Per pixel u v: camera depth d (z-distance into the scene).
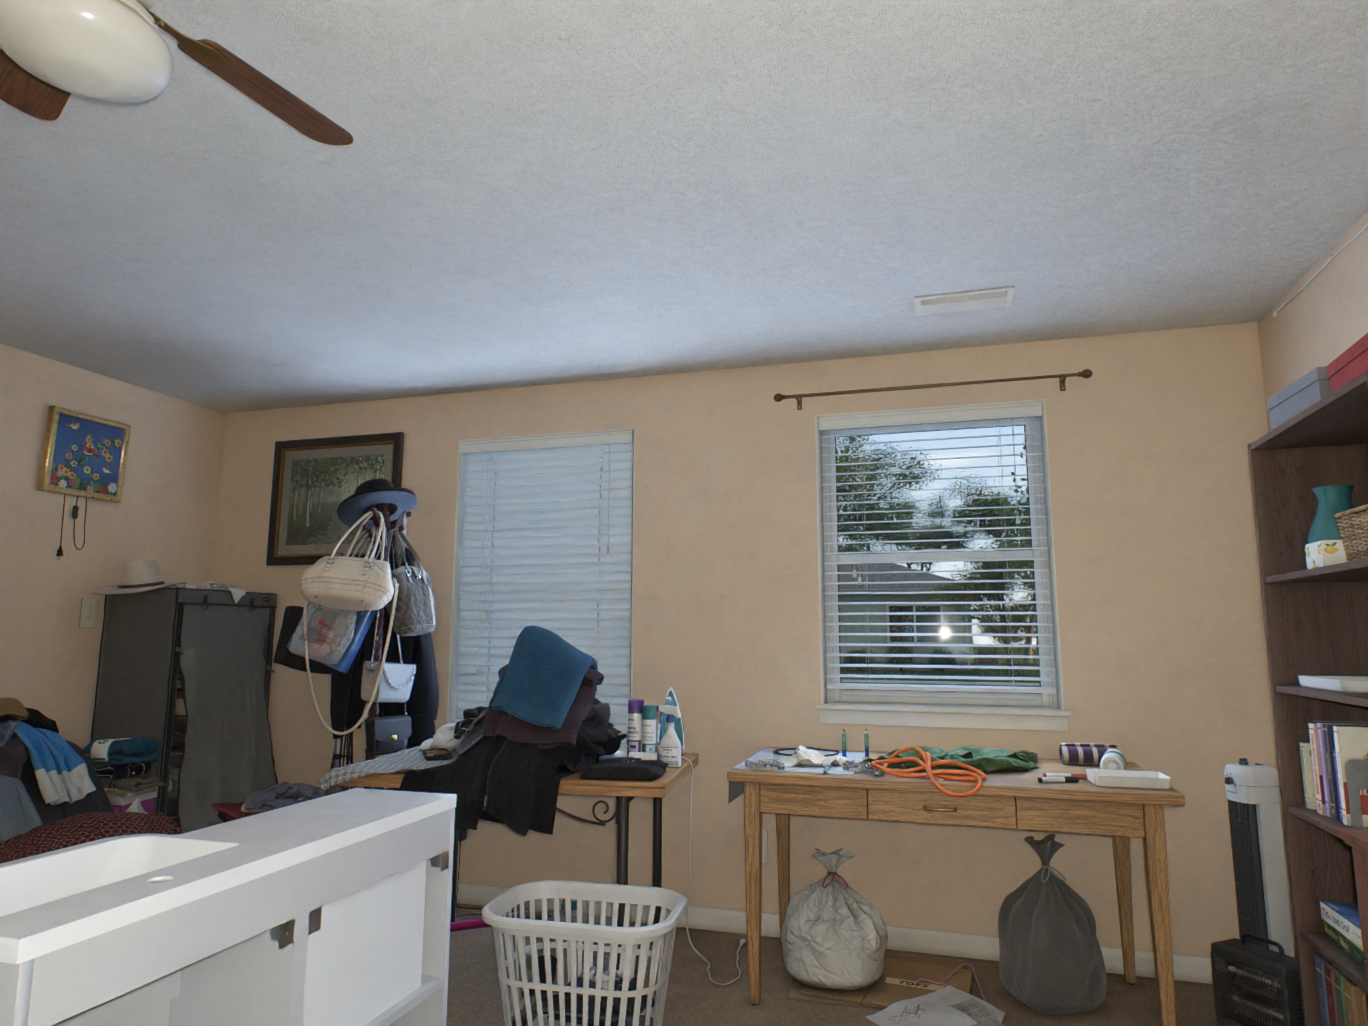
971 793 2.681
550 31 1.747
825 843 3.533
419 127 2.080
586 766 3.082
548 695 3.075
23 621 3.694
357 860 1.649
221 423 4.763
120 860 1.538
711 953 3.342
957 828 3.396
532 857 3.895
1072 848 3.269
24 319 3.367
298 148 2.172
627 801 2.935
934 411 3.645
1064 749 3.157
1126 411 3.434
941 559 3.642
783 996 2.947
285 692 4.412
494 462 4.285
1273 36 1.754
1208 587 3.261
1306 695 2.249
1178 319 3.320
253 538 4.613
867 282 2.983
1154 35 1.752
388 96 1.961
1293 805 2.405
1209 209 2.464
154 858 1.552
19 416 3.712
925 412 3.656
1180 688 3.240
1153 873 2.582
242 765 4.062
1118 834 2.630
